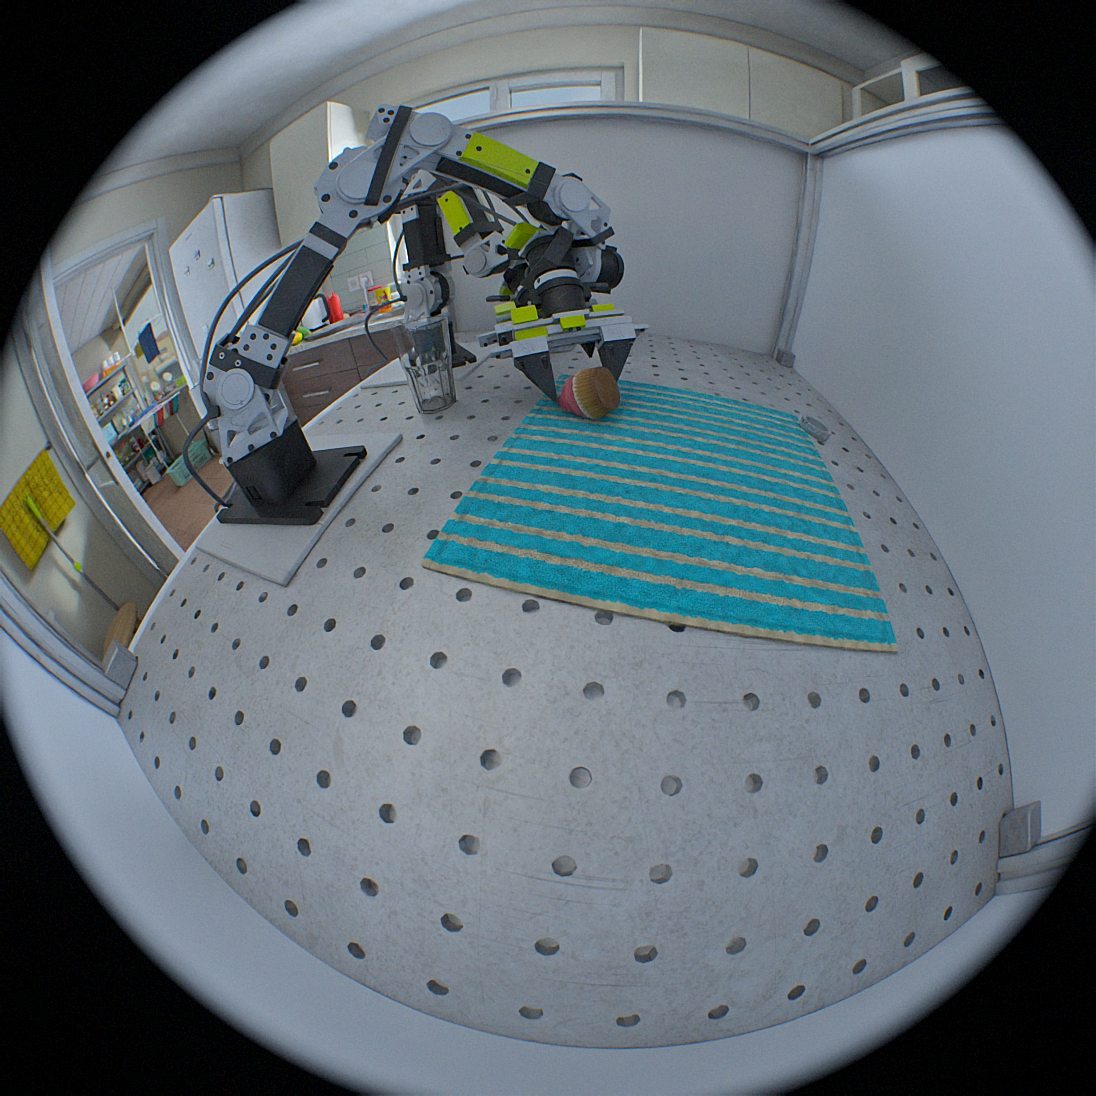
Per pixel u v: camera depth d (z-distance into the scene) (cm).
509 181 21.9
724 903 9.0
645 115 31.2
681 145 37.3
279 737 14.2
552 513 28.2
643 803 13.8
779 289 58.2
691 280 63.0
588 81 51.9
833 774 13.0
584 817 13.3
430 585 23.6
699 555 24.9
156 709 11.5
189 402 186.4
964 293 13.5
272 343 19.5
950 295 16.0
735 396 48.3
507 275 42.3
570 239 30.8
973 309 13.1
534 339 34.7
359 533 27.3
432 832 12.2
